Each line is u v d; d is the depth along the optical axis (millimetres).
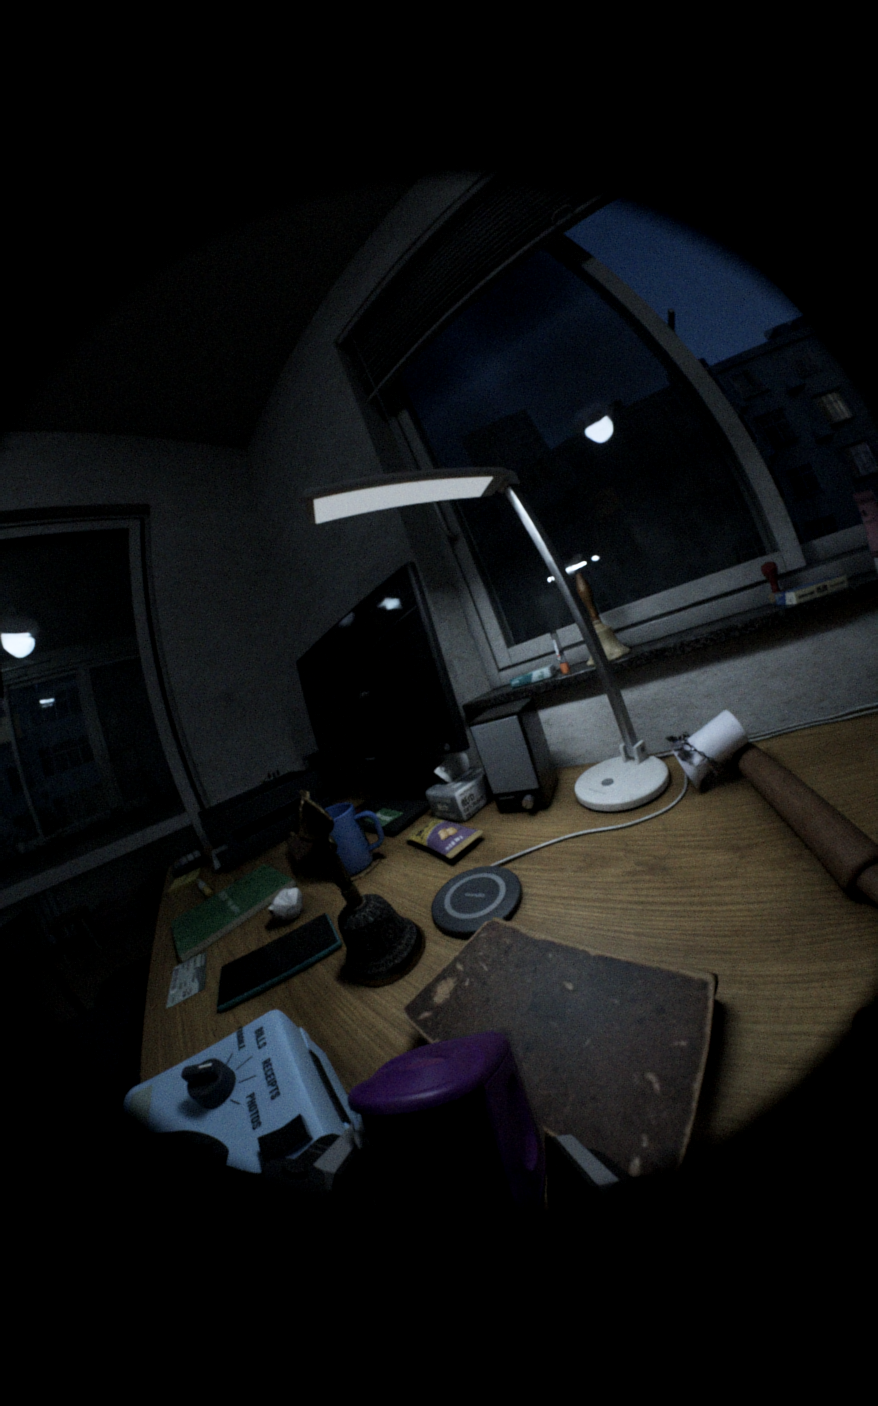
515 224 226
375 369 571
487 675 731
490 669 721
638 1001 94
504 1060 55
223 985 182
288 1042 92
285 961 218
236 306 448
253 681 1043
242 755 949
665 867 205
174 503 845
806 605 225
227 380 714
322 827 219
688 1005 79
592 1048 81
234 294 403
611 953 131
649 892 189
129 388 489
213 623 952
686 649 347
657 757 391
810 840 119
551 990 123
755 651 302
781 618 252
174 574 844
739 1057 51
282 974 201
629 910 183
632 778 344
